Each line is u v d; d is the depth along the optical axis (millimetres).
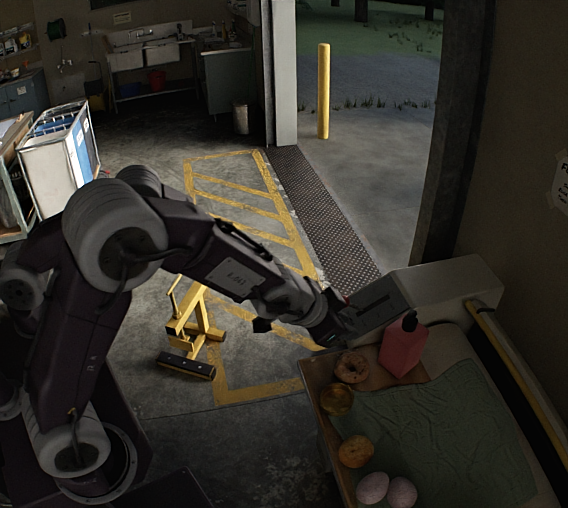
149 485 1387
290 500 1558
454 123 1153
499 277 1181
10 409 594
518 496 647
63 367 393
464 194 1294
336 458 812
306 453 1734
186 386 2036
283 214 3188
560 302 909
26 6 4429
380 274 2630
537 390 786
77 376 410
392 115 4877
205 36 5130
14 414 589
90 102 5225
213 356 2183
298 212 3202
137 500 1333
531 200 976
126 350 2218
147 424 1860
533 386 799
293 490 1595
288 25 3379
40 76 5023
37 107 4953
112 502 1317
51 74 5239
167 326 1880
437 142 1235
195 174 3753
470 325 1130
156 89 5337
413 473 765
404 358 906
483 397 848
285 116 3964
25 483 497
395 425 861
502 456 727
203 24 5375
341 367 967
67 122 3040
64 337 376
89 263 344
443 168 1253
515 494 654
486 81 1033
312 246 2874
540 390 796
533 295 1023
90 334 395
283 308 552
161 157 4090
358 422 876
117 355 2190
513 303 1122
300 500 1556
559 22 678
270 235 2988
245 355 2184
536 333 1020
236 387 2029
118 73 5542
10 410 593
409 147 4124
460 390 881
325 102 4014
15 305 698
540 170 915
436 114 1201
